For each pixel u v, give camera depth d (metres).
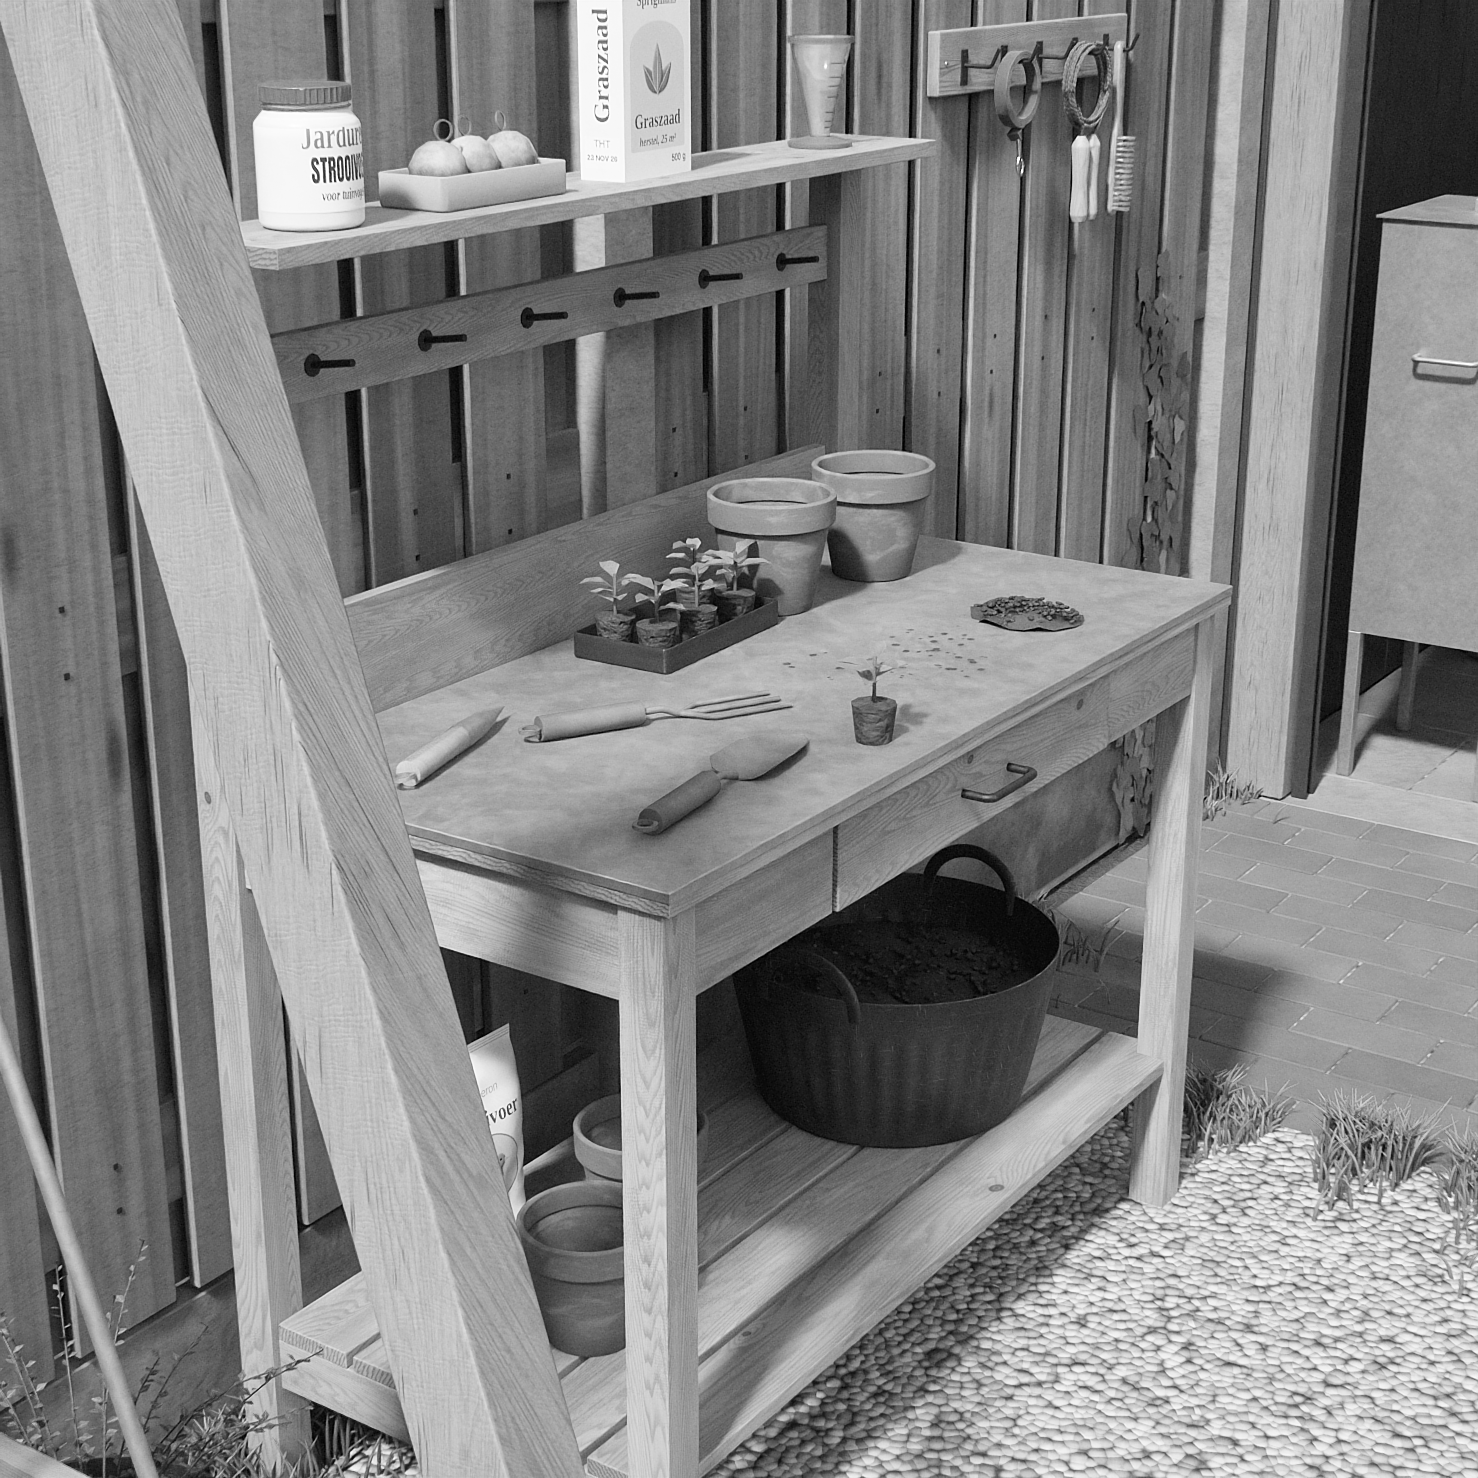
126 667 2.470
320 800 1.294
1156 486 4.393
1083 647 2.830
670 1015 2.213
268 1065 2.575
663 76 2.720
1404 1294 3.122
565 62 2.871
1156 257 4.231
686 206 3.078
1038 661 2.780
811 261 3.093
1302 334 4.507
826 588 3.068
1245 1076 3.694
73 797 2.421
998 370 3.836
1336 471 4.623
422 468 2.758
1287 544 4.638
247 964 2.519
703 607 2.826
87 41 1.232
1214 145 4.388
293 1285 2.675
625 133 2.677
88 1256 2.557
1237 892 4.366
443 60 2.711
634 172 2.704
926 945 3.230
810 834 2.329
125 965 2.522
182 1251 2.724
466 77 2.697
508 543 2.910
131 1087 2.562
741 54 3.114
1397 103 4.945
